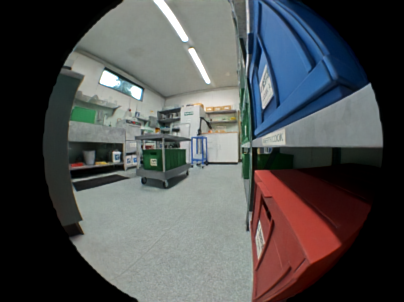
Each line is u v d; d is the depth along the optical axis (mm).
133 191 981
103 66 1285
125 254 234
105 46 856
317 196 132
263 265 135
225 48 1770
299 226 82
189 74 2725
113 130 1553
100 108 1555
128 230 410
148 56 1732
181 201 899
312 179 221
